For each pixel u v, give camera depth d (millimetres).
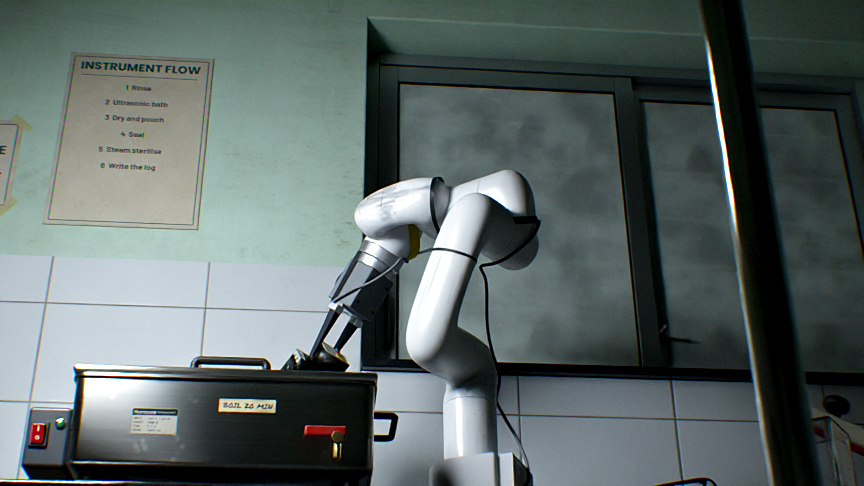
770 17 2808
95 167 2447
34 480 1512
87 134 2483
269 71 2606
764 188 560
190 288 2340
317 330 2322
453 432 1763
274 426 1604
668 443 2275
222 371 1631
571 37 2768
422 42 2781
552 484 2216
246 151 2503
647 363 2492
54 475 1598
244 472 1592
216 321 2312
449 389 1818
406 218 1951
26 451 1579
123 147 2476
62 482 1513
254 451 1585
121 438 1578
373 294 2015
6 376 2221
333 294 2022
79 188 2421
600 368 2314
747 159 567
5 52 2568
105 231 2384
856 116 2873
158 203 2421
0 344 2250
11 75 2541
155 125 2509
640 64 2858
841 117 2876
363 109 2580
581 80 2830
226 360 1691
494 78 2810
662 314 2578
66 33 2606
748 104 583
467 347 1781
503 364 2300
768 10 2818
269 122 2543
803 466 495
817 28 2805
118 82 2552
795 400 509
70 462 1561
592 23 2752
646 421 2292
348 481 1592
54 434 1593
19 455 2152
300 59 2629
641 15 2776
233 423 1601
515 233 1837
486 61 2826
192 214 2415
